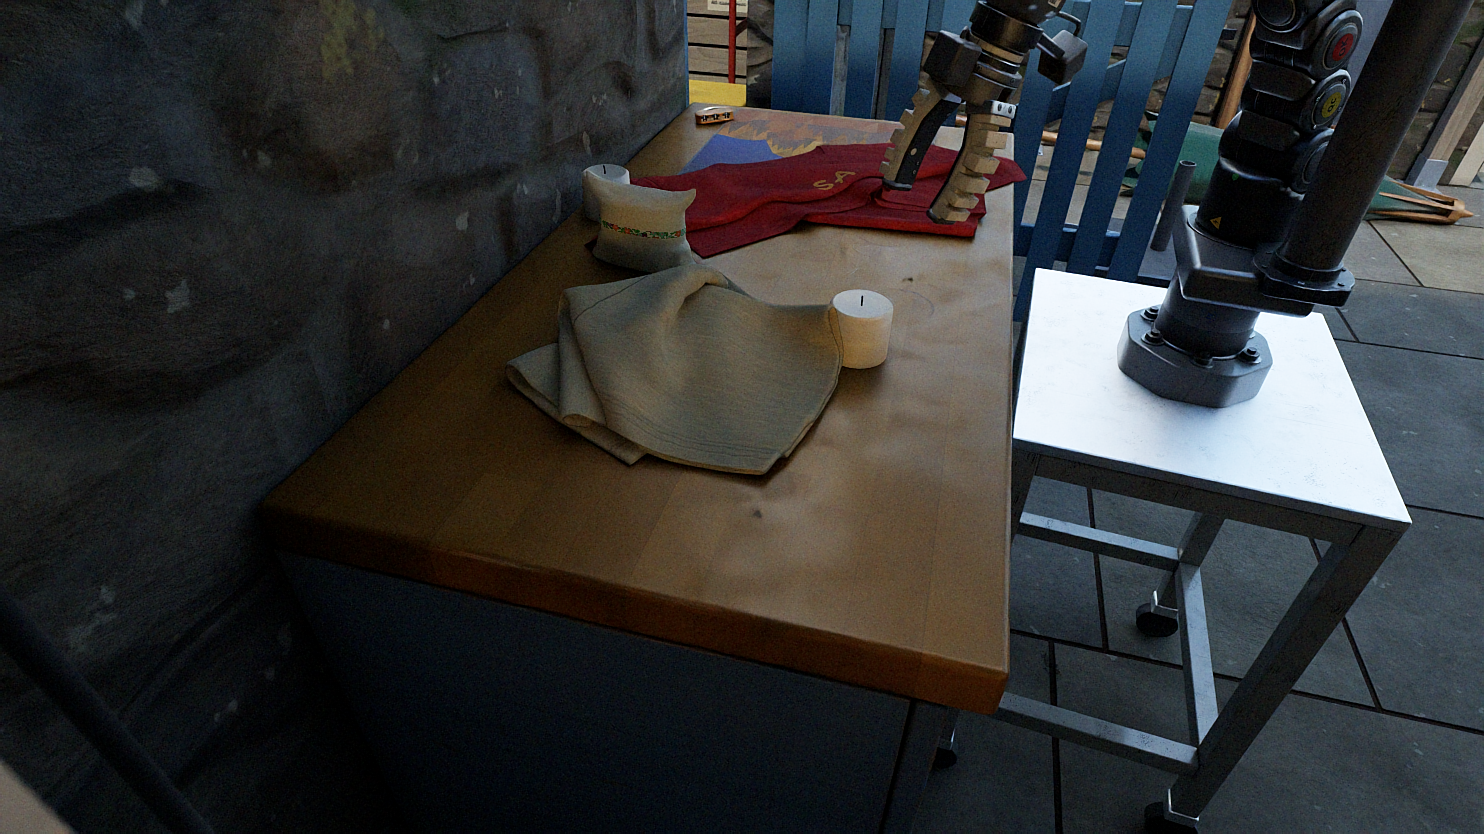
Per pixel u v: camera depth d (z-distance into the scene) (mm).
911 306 722
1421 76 667
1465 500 1830
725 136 1064
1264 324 1092
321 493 519
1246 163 842
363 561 513
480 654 542
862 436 573
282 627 561
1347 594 863
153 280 424
